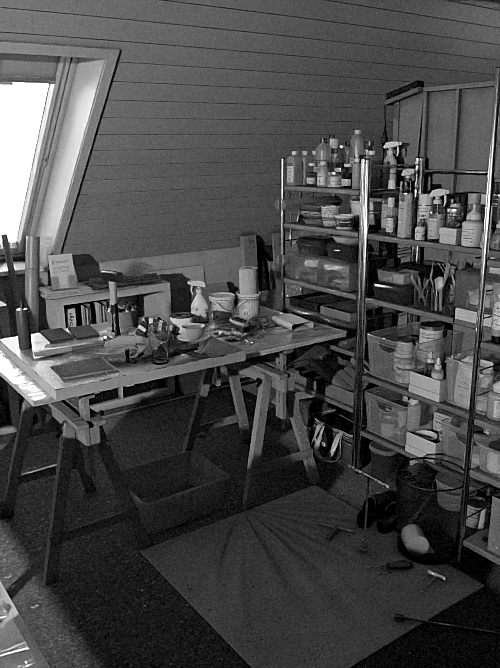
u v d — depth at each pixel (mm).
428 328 3224
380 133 4715
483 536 2633
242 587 2579
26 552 2821
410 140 3379
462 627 2330
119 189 4004
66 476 2609
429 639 2291
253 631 2340
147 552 2812
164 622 2394
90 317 4244
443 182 3277
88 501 3233
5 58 3231
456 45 4237
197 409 3550
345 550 2810
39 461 3656
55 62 3377
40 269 4286
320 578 2627
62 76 3467
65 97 3577
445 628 2342
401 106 3389
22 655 1247
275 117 4070
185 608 2467
